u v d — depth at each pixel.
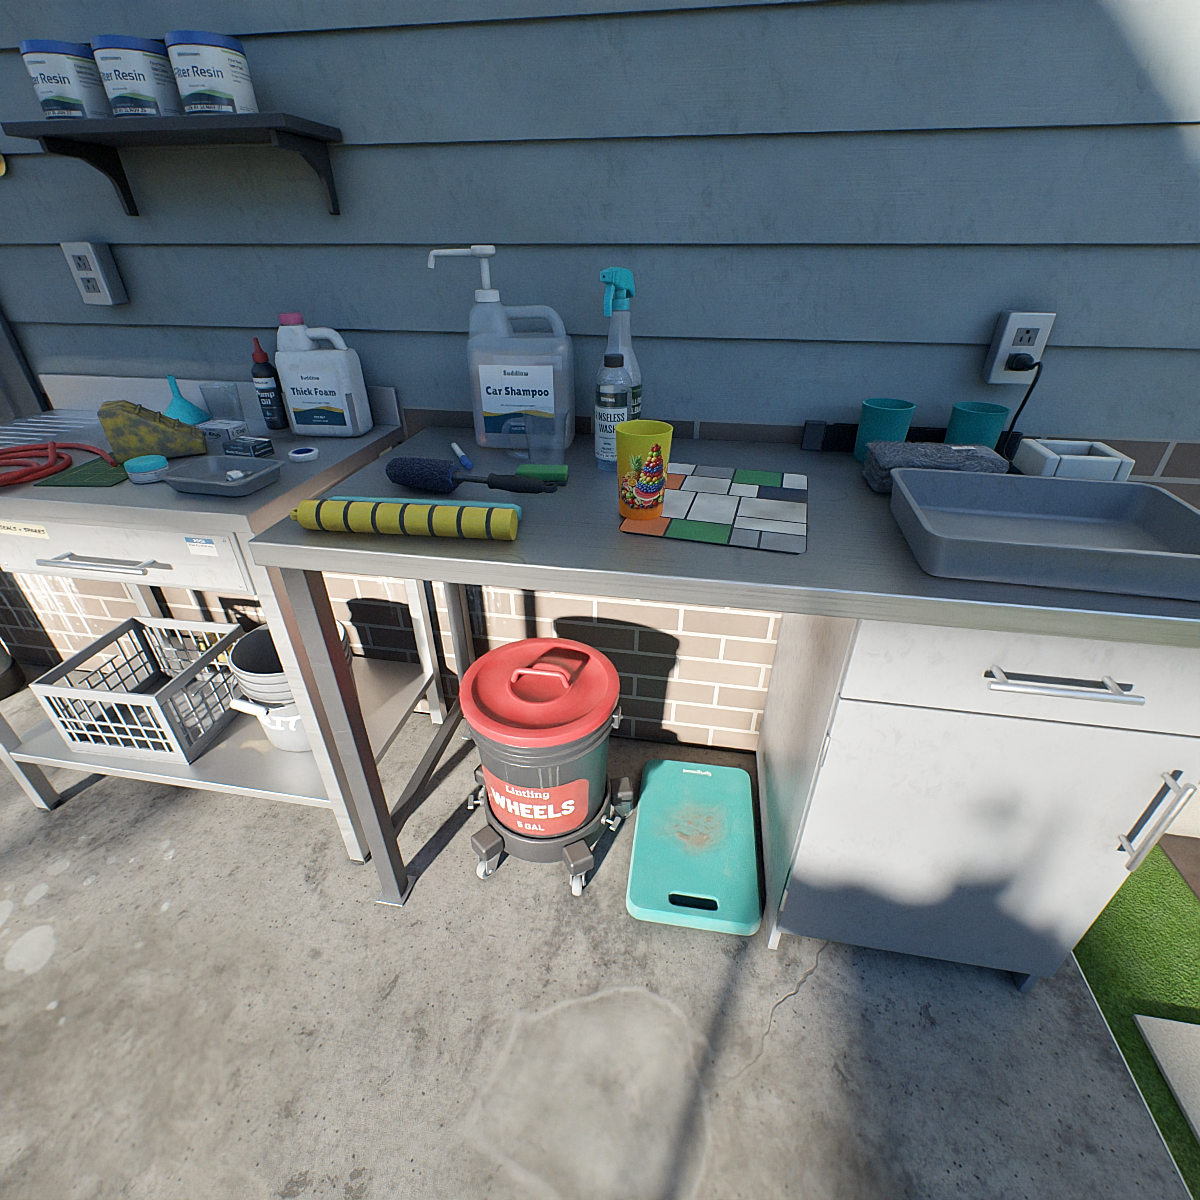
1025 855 0.918
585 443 1.202
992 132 0.921
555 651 1.306
